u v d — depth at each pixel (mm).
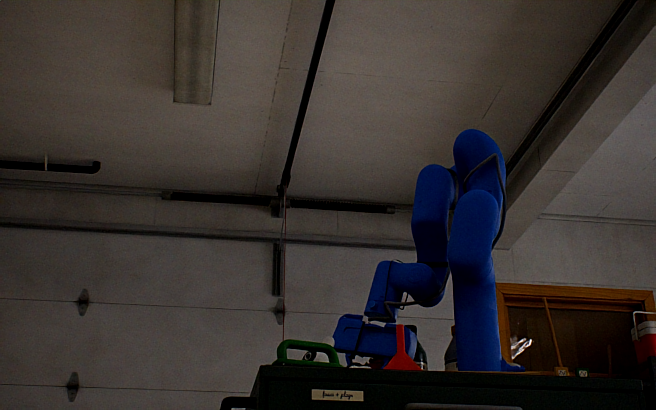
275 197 6148
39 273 5715
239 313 5800
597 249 6470
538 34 4586
